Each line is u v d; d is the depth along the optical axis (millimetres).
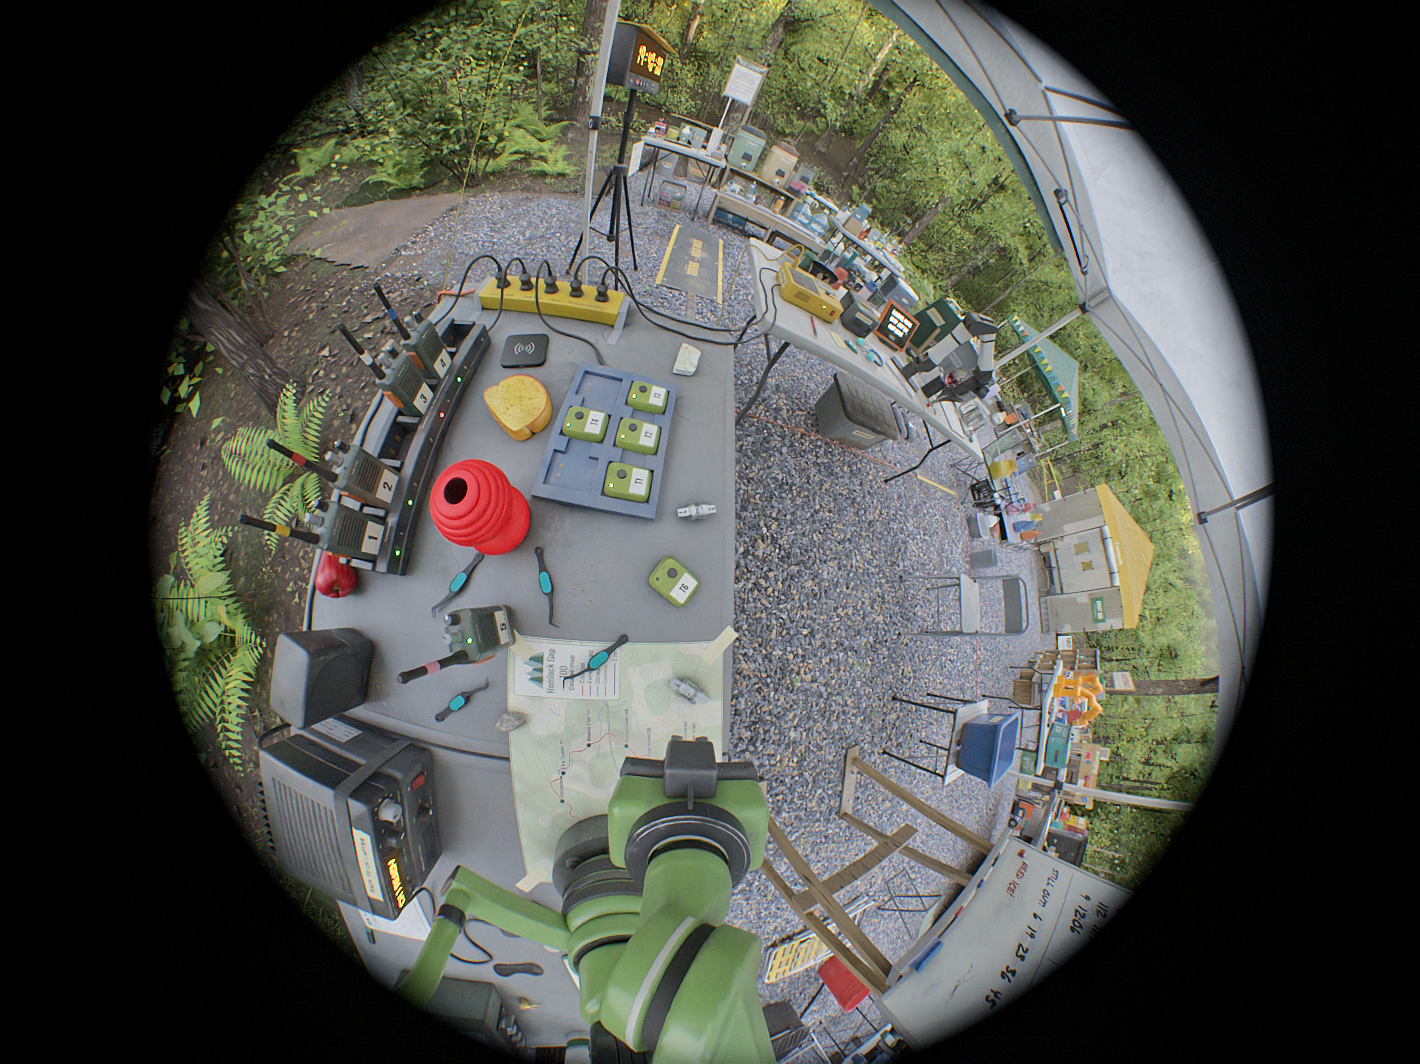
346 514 165
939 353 813
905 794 786
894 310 923
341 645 153
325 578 163
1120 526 2173
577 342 462
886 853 586
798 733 1114
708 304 1774
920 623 1657
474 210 1290
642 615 376
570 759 274
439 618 265
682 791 111
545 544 353
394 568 231
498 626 260
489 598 303
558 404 415
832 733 1173
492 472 235
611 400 441
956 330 715
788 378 1825
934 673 1605
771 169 1742
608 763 290
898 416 2198
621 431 409
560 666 313
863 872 525
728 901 58
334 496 221
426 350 252
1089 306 590
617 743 305
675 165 2683
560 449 377
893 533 1783
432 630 256
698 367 549
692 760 125
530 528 351
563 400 421
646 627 373
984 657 2013
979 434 3918
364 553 195
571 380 436
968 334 681
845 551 1543
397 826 97
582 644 333
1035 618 3338
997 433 4791
